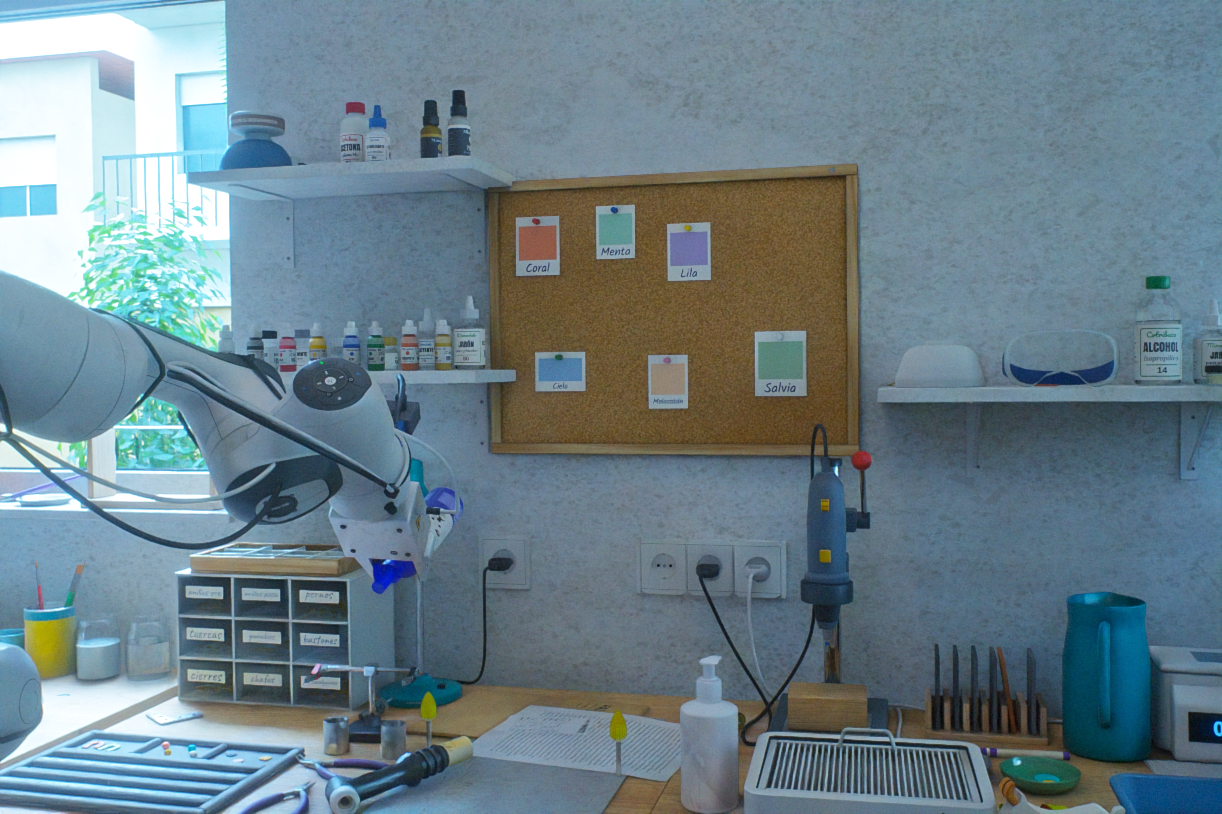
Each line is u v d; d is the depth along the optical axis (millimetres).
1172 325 1511
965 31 1667
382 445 1148
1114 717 1444
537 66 1820
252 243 1945
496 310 1827
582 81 1803
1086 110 1632
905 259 1695
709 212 1749
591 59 1799
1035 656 1667
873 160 1702
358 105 1807
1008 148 1658
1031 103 1649
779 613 1753
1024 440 1663
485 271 1849
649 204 1770
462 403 1864
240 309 1954
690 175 1749
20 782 1388
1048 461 1656
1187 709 1440
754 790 1161
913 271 1693
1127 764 1443
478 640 1869
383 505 1205
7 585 2079
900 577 1709
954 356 1555
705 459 1773
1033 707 1529
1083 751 1465
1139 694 1447
